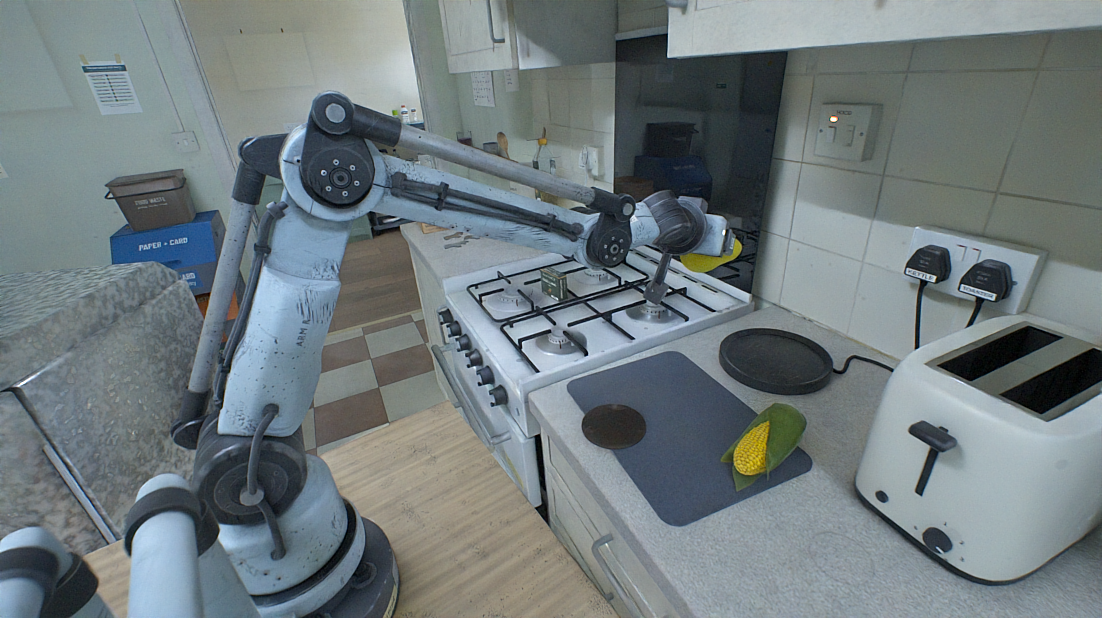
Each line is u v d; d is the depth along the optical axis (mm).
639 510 591
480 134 2540
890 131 747
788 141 910
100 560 561
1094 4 327
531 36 1194
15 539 176
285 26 4091
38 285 1274
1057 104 575
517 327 1106
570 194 400
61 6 1924
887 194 775
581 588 491
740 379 798
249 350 356
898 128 736
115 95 2088
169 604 139
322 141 309
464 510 588
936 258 686
